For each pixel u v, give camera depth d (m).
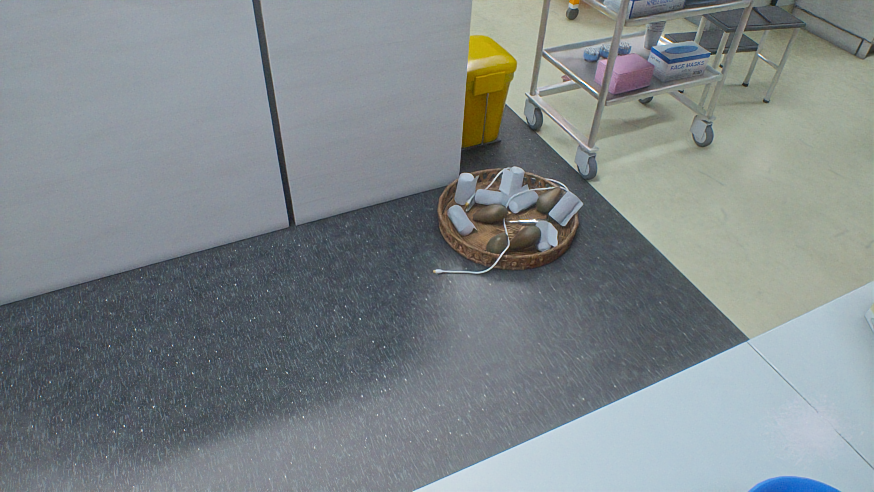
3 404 1.472
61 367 1.560
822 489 0.382
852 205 2.184
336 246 1.931
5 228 1.564
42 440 1.408
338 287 1.803
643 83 2.132
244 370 1.579
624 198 2.161
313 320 1.709
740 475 0.460
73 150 1.516
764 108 2.676
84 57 1.389
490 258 1.854
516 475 0.456
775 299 1.827
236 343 1.641
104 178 1.601
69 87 1.416
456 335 1.688
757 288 1.859
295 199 1.924
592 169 2.168
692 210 2.126
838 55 3.129
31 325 1.656
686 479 0.457
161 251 1.830
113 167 1.593
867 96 2.810
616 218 2.079
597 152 2.366
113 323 1.673
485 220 1.995
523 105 2.606
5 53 1.309
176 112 1.574
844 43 3.173
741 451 0.475
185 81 1.533
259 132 1.719
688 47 2.176
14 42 1.303
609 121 2.538
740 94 2.760
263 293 1.776
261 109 1.676
